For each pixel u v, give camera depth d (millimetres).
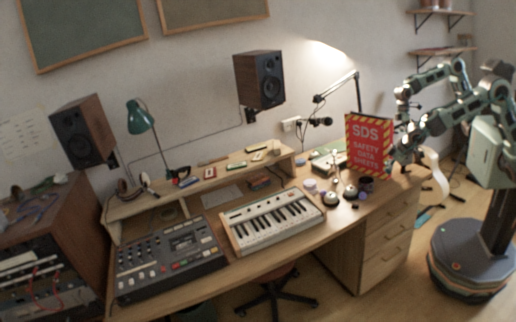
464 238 1252
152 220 1239
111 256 1013
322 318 1303
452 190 2036
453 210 1810
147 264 854
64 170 1101
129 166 1249
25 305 679
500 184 848
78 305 781
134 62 1103
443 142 2508
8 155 941
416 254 1543
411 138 817
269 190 1318
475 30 2169
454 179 2172
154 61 1142
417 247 1595
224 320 1398
